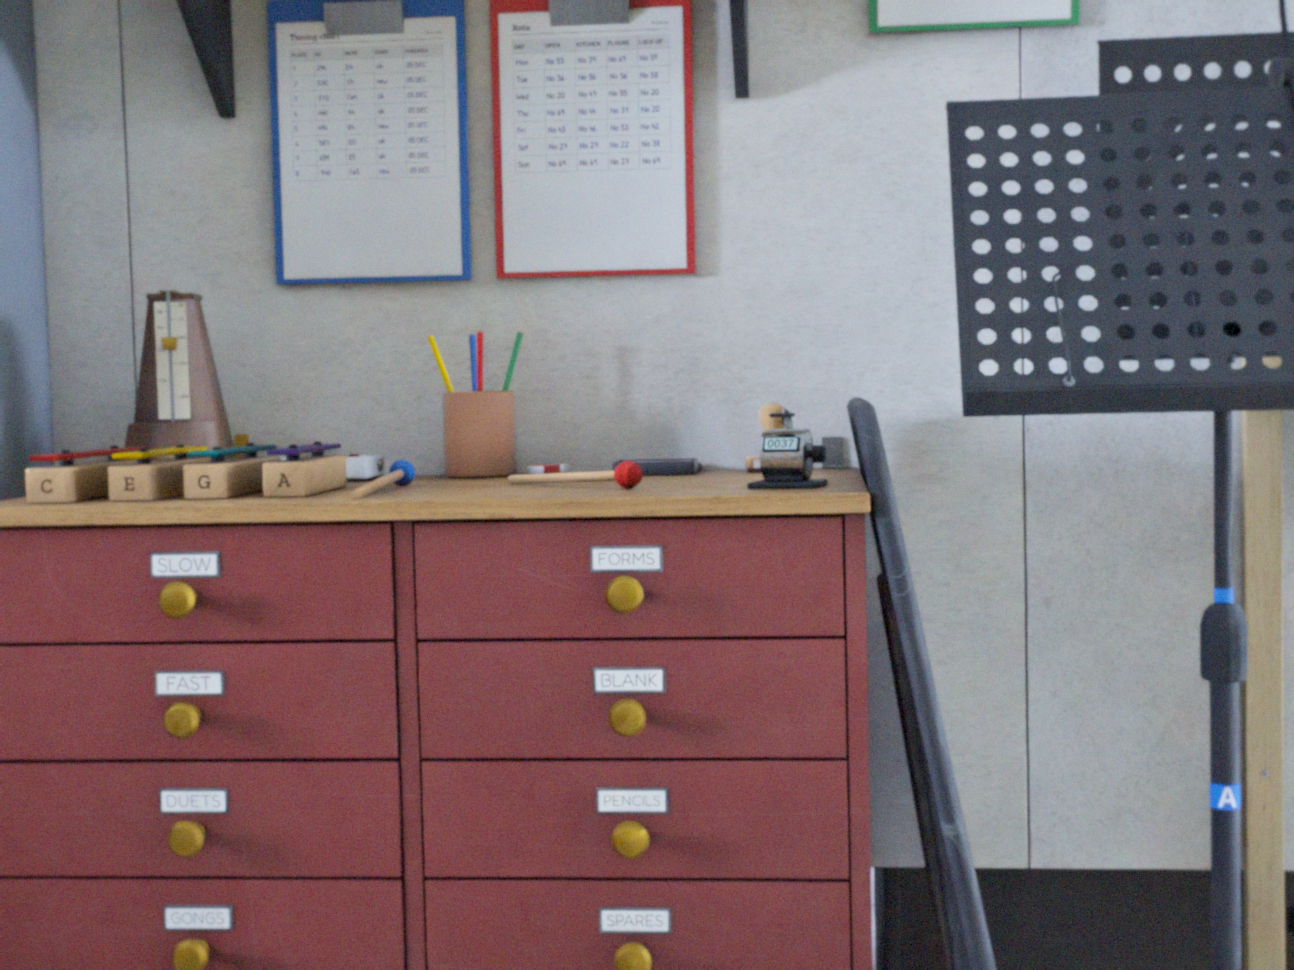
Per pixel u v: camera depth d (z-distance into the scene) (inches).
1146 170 63.47
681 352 79.66
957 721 79.43
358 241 80.22
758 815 62.56
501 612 63.05
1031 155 64.22
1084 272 77.66
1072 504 78.33
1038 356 60.80
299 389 81.55
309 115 80.08
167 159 81.51
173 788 64.64
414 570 63.47
